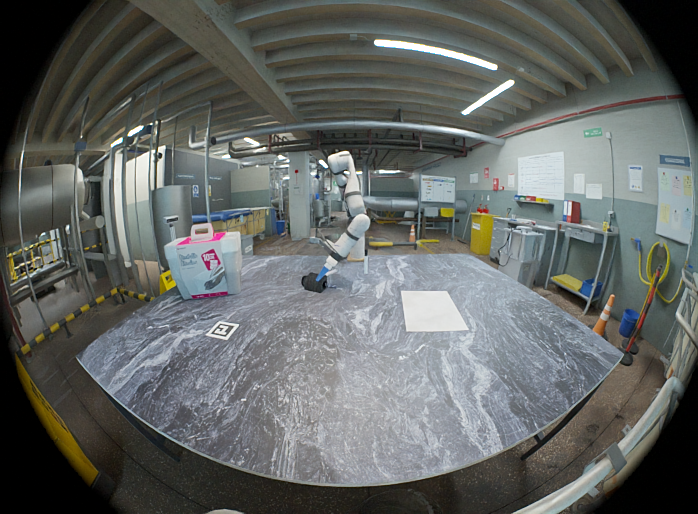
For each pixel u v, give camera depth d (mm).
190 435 187
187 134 3662
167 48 918
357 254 1305
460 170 5655
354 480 174
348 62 2262
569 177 1907
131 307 1565
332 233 6598
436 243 5195
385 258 1360
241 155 5103
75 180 792
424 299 797
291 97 3193
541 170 2508
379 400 353
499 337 504
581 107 1253
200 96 2293
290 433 261
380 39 1473
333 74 2368
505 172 3576
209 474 363
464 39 1379
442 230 7272
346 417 310
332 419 304
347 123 3358
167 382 290
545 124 2131
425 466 188
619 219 1072
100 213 3097
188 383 315
